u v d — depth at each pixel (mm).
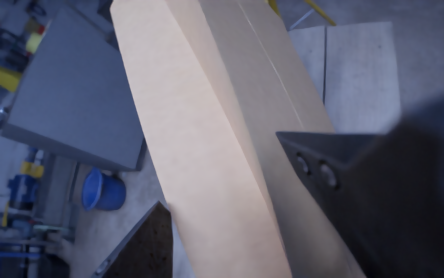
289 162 87
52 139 893
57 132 898
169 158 118
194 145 121
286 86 120
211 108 125
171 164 118
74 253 1856
